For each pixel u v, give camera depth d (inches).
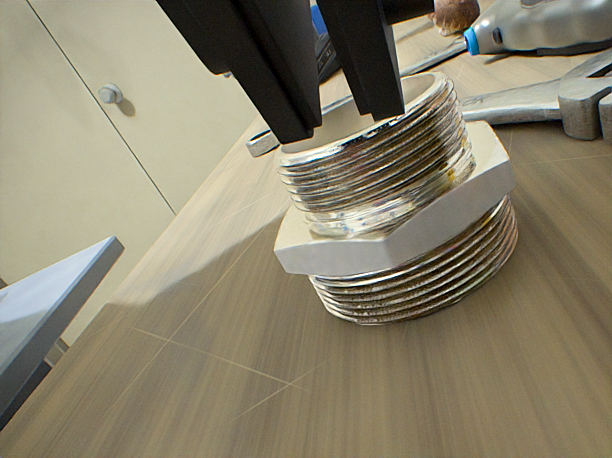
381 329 4.77
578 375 3.35
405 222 3.95
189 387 5.40
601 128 6.05
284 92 2.71
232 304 6.72
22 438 6.08
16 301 11.23
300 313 5.71
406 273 4.37
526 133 7.27
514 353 3.77
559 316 3.89
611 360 3.34
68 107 70.94
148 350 6.65
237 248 8.55
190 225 11.26
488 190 4.19
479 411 3.46
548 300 4.10
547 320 3.91
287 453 3.92
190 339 6.38
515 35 10.22
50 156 74.86
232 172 14.25
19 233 81.99
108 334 7.77
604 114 5.58
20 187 77.51
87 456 5.13
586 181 5.41
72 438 5.57
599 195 5.07
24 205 79.22
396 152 4.02
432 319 4.56
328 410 4.14
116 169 76.25
